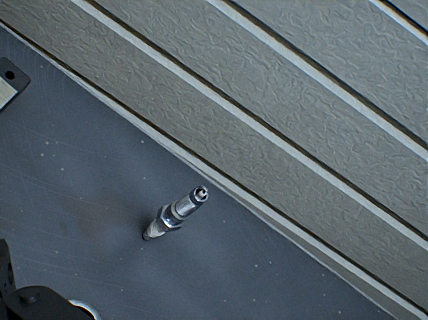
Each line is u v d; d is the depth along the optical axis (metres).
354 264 0.987
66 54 0.892
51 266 0.591
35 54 0.655
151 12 0.807
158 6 0.799
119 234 0.624
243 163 0.919
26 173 0.609
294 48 0.783
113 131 0.656
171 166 0.668
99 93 0.924
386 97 0.781
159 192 0.653
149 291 0.618
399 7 0.706
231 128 0.886
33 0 0.851
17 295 0.229
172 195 0.657
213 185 0.684
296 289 0.675
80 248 0.606
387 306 1.017
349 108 0.807
